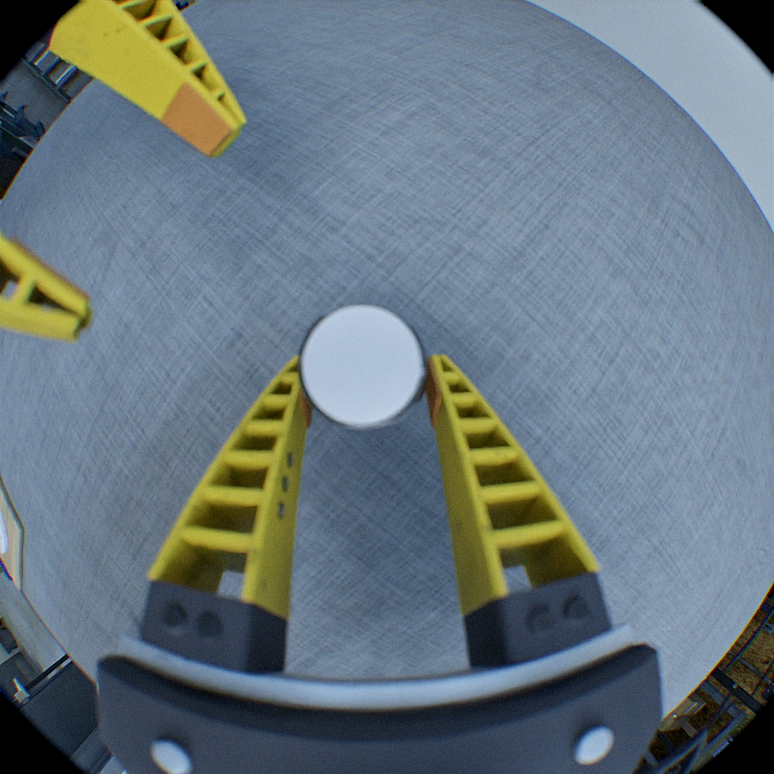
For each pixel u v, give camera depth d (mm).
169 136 166
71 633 159
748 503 160
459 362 163
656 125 166
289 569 59
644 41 120
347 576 161
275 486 56
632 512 161
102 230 165
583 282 164
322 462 162
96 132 168
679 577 160
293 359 91
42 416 163
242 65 167
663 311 163
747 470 161
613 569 161
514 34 168
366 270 164
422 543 162
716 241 164
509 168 165
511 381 163
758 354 163
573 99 166
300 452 79
